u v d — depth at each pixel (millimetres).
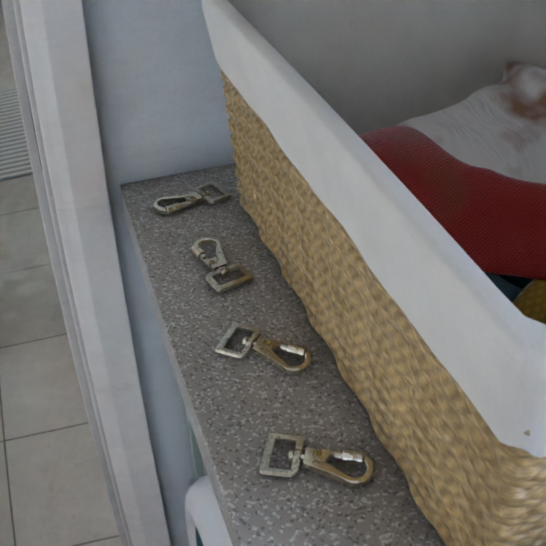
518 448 353
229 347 650
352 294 530
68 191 832
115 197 871
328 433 574
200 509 836
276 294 704
